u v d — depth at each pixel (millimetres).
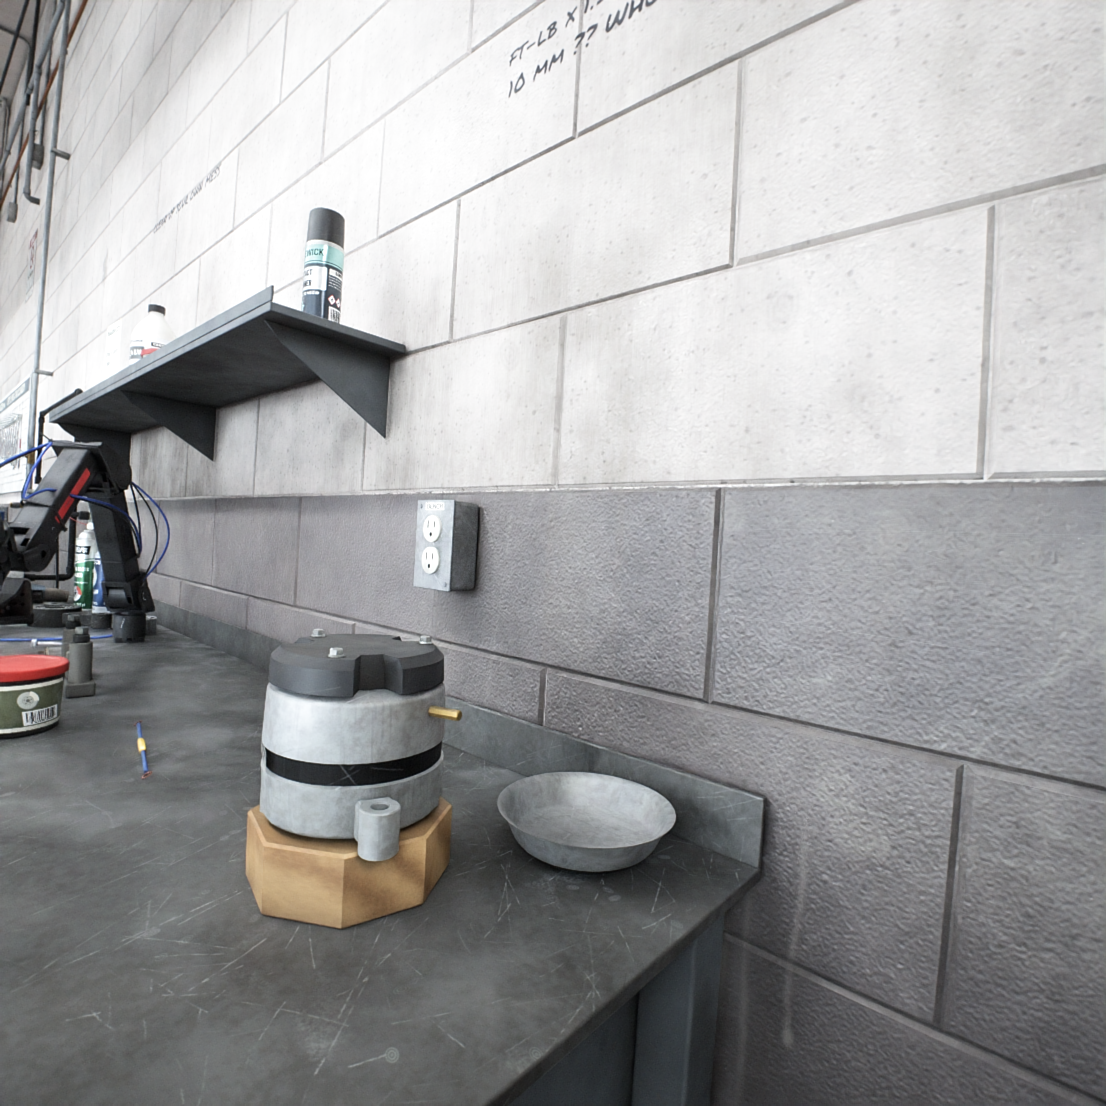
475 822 559
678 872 490
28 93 3397
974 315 426
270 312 737
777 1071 500
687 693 569
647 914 430
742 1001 523
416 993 340
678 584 579
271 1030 307
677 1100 472
